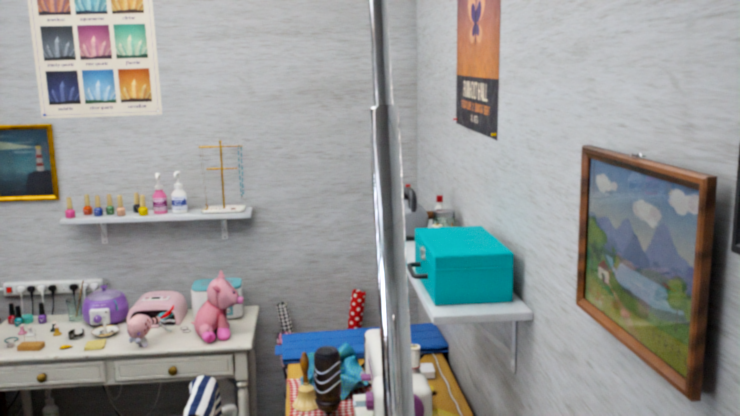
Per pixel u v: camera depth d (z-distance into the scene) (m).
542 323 1.394
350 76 2.795
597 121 1.100
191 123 2.773
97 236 2.823
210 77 2.746
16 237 2.794
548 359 1.366
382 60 0.152
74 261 2.834
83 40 2.675
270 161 2.830
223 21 2.711
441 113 2.340
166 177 2.804
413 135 2.864
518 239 1.534
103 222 2.676
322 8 2.736
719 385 0.795
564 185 1.250
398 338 0.150
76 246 2.823
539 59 1.358
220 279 2.512
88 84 2.707
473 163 1.919
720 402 0.794
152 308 2.632
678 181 0.809
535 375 1.449
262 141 2.812
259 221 2.872
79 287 2.824
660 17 0.897
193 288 2.665
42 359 2.383
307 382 1.974
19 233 2.792
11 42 2.654
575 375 1.229
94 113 2.730
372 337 1.744
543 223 1.368
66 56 2.680
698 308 0.776
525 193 1.474
